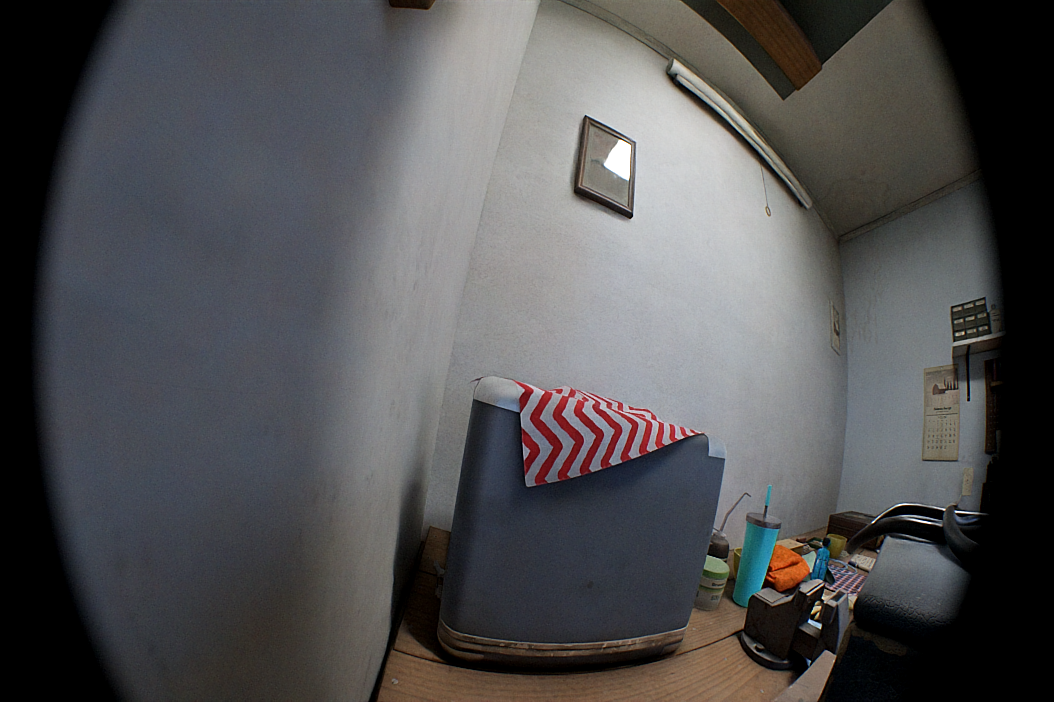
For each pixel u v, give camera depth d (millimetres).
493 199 751
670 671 293
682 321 822
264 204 53
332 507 127
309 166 68
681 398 798
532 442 314
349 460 148
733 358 855
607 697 257
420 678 240
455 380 693
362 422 164
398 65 102
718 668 276
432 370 437
